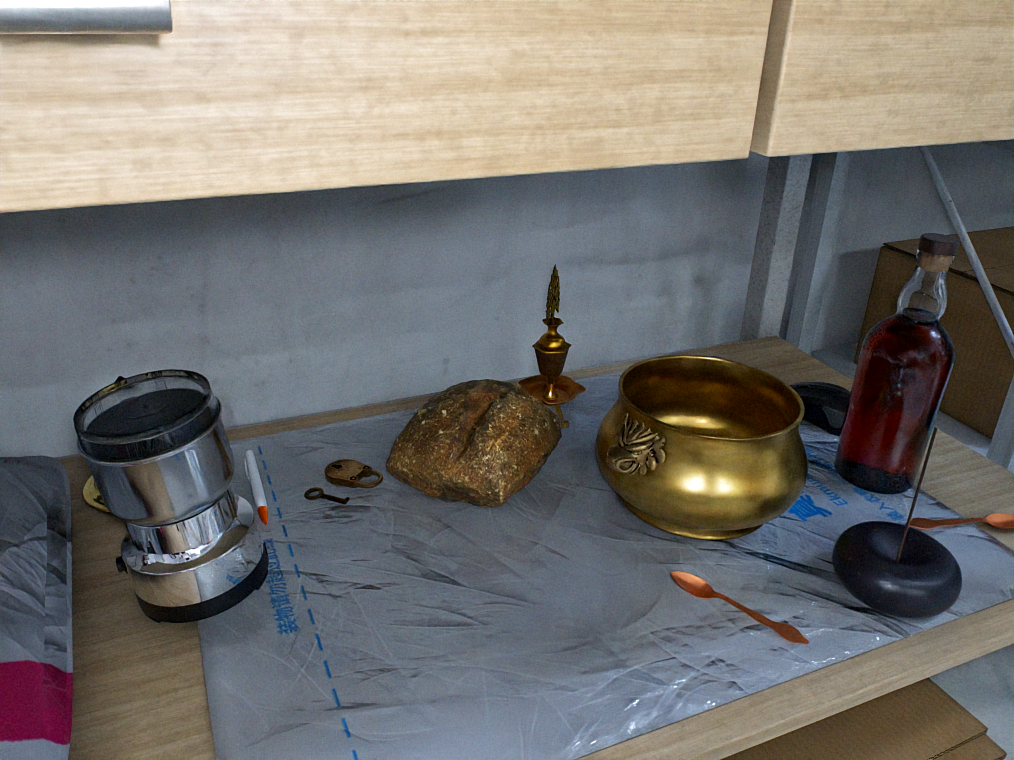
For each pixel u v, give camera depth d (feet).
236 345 3.220
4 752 1.585
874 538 2.329
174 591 2.067
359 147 0.808
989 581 2.390
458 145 0.848
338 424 3.076
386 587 2.289
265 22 0.729
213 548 2.084
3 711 1.644
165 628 2.133
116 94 0.707
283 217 3.083
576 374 3.515
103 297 2.949
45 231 2.785
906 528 2.258
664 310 4.002
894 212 4.342
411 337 3.512
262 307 3.197
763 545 2.509
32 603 1.931
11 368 2.927
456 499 2.606
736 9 0.909
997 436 3.279
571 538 2.513
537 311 3.712
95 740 1.826
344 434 3.017
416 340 3.528
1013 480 2.872
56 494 2.382
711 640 2.150
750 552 2.470
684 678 2.032
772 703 1.971
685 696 1.982
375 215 3.221
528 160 0.886
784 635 2.146
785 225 3.692
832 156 3.834
